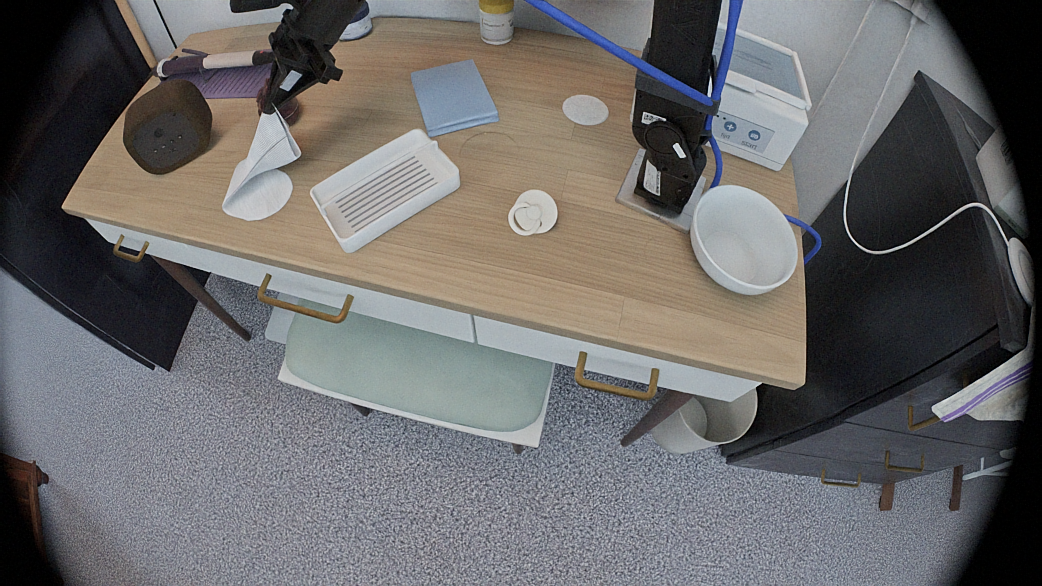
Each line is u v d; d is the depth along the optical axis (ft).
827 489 3.404
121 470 3.408
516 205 1.499
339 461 3.591
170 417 3.671
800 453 2.595
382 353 2.331
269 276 1.779
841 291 2.141
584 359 1.642
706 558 3.247
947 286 1.227
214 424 3.670
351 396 2.399
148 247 1.951
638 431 3.092
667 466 3.576
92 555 2.964
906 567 2.944
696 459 3.590
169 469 3.466
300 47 1.150
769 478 3.490
